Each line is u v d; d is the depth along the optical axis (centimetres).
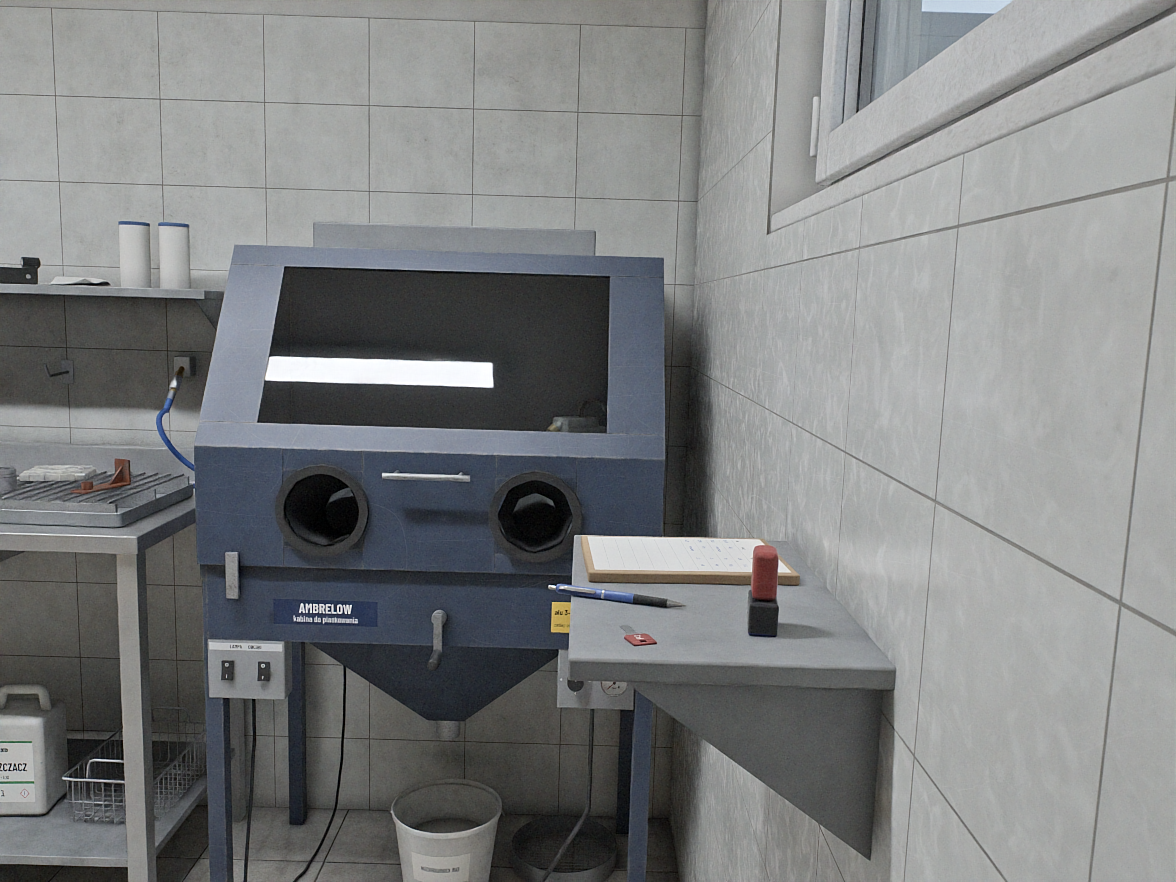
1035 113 58.6
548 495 194.4
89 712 252.2
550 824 247.1
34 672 250.7
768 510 134.6
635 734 189.3
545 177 233.2
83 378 240.0
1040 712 54.5
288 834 243.2
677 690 82.3
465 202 234.0
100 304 237.5
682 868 223.3
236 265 195.3
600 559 105.8
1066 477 52.4
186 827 244.9
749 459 151.0
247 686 187.7
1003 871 58.5
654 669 79.1
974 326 65.4
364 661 201.3
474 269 195.8
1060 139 54.2
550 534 196.3
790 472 121.2
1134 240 46.6
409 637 186.3
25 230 235.0
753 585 86.0
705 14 228.1
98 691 251.4
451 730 215.8
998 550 60.6
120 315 237.9
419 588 185.0
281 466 180.3
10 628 249.1
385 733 253.0
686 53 229.1
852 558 92.7
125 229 216.6
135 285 218.5
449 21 228.2
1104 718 47.9
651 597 93.4
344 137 231.9
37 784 209.1
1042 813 53.9
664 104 230.8
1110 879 47.0
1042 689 54.3
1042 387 55.4
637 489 180.8
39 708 212.8
